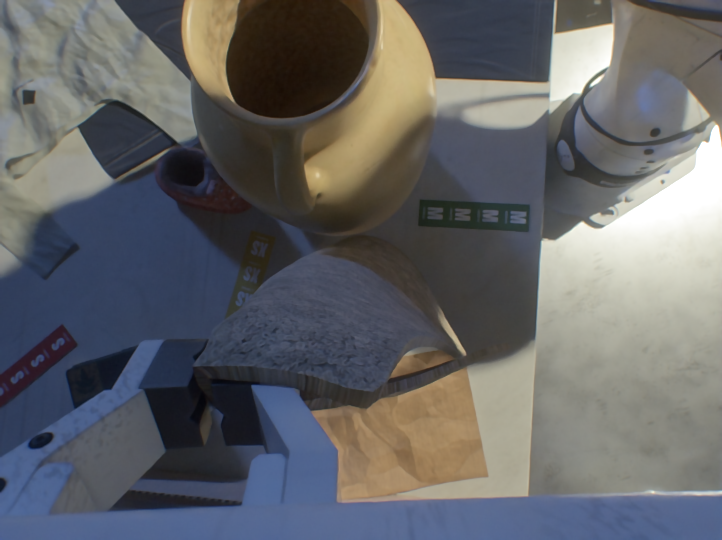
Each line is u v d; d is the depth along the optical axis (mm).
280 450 83
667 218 644
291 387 90
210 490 510
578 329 644
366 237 421
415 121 328
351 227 426
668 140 426
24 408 574
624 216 648
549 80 552
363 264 288
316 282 179
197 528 58
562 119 576
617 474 629
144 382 92
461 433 534
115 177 580
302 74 504
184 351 100
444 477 532
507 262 543
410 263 398
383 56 303
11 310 582
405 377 208
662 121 420
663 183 641
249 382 92
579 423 636
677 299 637
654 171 513
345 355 96
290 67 482
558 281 649
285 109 541
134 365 96
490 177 551
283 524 58
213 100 262
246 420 96
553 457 636
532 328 537
